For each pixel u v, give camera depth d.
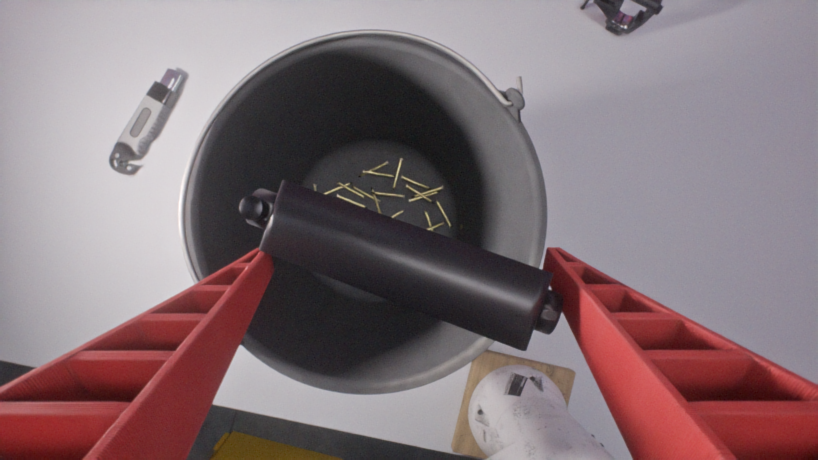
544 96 0.576
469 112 0.346
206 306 0.096
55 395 0.070
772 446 0.063
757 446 0.063
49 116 0.527
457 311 0.097
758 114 0.601
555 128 0.578
